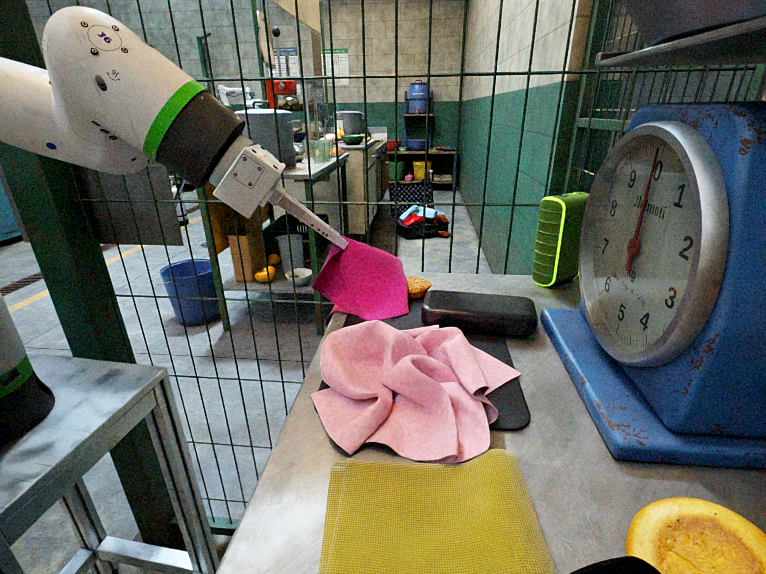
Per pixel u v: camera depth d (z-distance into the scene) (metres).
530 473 0.303
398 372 0.357
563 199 0.565
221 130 0.445
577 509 0.276
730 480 0.296
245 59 5.797
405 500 0.276
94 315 0.829
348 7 5.413
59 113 0.464
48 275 0.792
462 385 0.362
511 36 2.503
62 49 0.388
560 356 0.433
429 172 5.864
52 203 0.730
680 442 0.304
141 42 0.426
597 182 0.416
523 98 2.143
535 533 0.246
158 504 1.055
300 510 0.278
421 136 5.970
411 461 0.315
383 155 4.248
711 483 0.293
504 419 0.351
